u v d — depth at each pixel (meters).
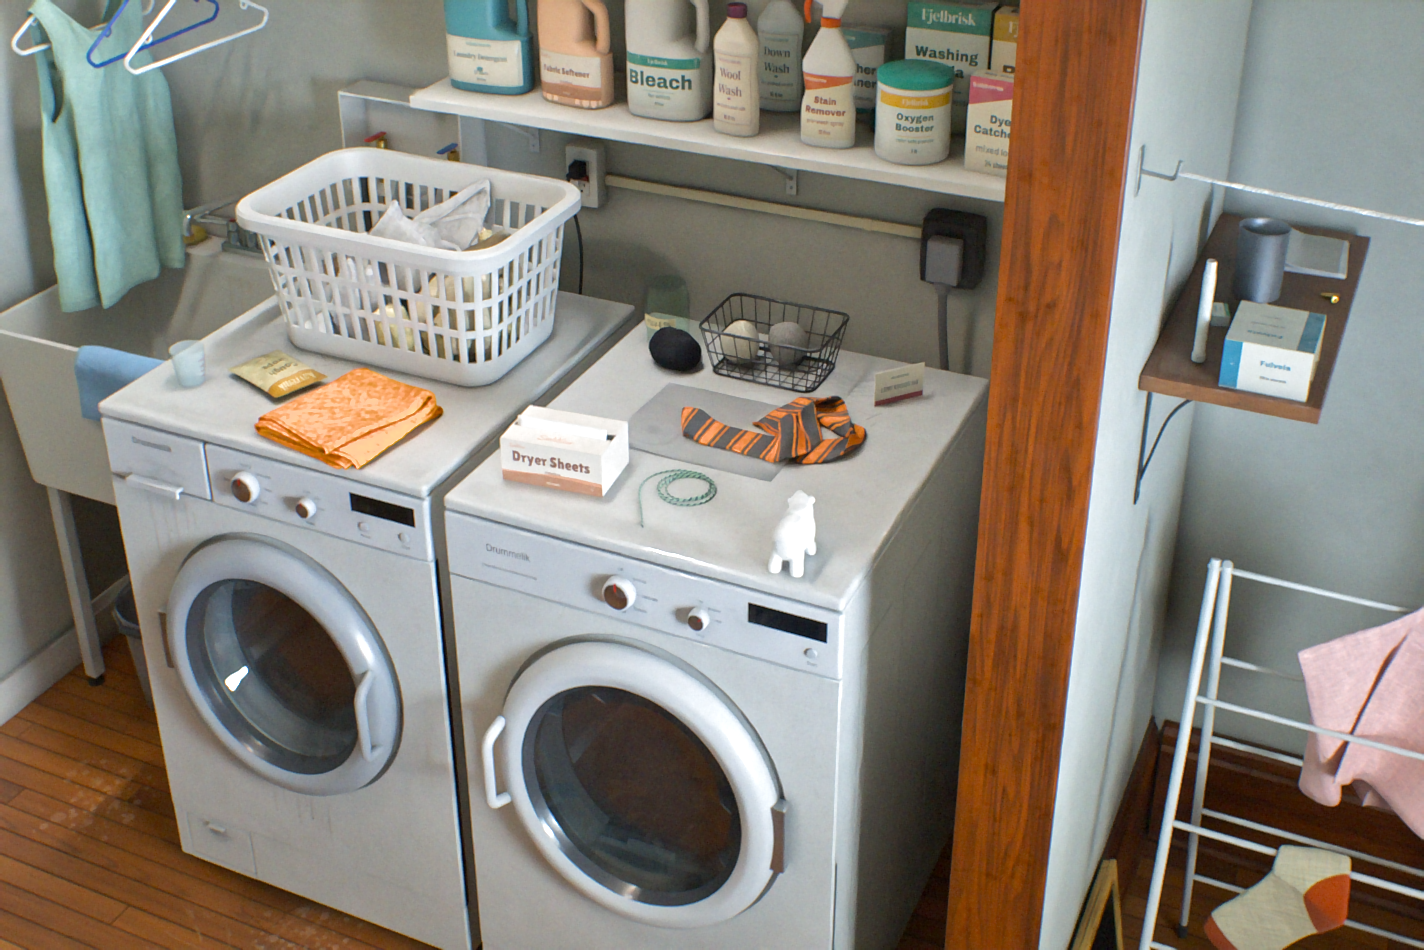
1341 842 3.274
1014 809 2.378
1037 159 1.966
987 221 3.072
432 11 3.396
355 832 3.121
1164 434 2.710
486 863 2.982
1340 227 2.806
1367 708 2.502
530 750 2.770
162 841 3.464
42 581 3.845
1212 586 2.552
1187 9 2.121
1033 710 2.294
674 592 2.527
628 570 2.548
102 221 3.498
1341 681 2.493
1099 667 2.519
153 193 3.668
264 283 3.746
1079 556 2.163
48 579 3.861
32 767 3.666
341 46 3.529
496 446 2.867
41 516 3.804
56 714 3.824
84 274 3.542
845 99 2.844
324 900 3.254
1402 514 2.967
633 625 2.596
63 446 3.540
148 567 3.057
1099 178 1.943
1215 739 2.811
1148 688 3.212
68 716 3.818
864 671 2.572
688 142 2.925
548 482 2.671
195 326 3.884
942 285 3.057
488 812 2.923
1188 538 3.165
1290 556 3.091
